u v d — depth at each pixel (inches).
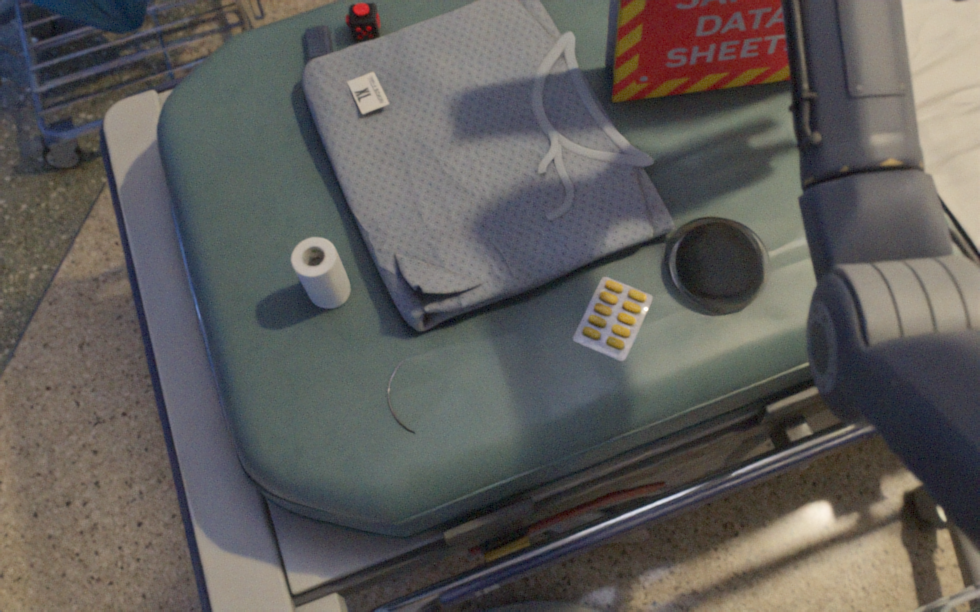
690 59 37.30
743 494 57.56
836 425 38.26
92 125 67.42
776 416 38.38
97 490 60.15
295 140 39.66
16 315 66.24
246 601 36.15
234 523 37.54
